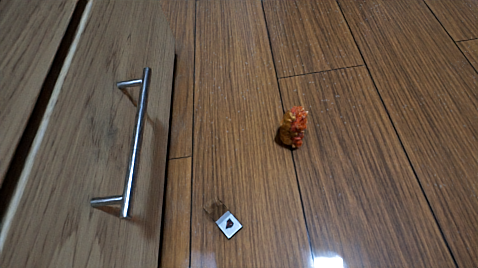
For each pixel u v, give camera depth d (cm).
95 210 25.6
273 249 40.8
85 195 24.5
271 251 40.7
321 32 63.7
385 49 57.9
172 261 42.1
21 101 19.1
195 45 68.3
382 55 57.2
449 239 38.0
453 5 61.6
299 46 62.4
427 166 43.7
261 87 57.7
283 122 44.5
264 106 55.0
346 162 46.2
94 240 24.9
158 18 52.0
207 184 48.0
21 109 19.0
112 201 24.8
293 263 39.4
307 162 47.3
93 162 26.3
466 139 45.0
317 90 55.1
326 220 41.8
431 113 48.5
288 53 61.7
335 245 39.8
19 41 19.6
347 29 62.8
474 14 59.2
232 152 50.6
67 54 25.3
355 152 46.9
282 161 48.1
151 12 48.6
